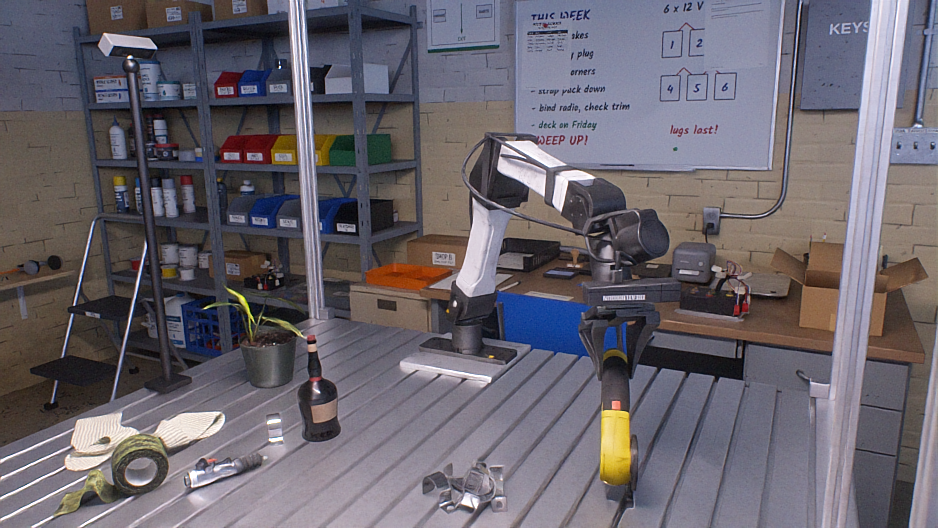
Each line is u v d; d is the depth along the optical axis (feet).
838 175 7.725
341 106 10.925
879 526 6.005
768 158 7.972
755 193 8.187
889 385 5.745
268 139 10.575
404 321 8.456
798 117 7.804
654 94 8.472
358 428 3.527
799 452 3.199
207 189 10.637
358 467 3.136
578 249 9.072
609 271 3.112
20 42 10.800
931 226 7.392
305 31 5.015
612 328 6.243
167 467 2.971
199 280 11.733
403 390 4.003
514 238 9.720
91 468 3.171
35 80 11.054
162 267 11.936
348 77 8.988
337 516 2.804
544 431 3.480
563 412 3.747
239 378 4.234
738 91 8.002
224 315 11.033
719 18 7.944
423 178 10.441
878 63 1.864
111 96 11.508
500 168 3.717
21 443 3.430
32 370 10.072
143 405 3.860
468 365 4.277
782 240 8.146
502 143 3.573
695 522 2.671
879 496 5.956
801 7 7.525
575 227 3.213
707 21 8.012
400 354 4.606
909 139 7.192
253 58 11.627
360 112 8.934
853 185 3.504
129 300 10.888
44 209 11.364
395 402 3.838
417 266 9.235
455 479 2.917
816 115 7.713
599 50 8.694
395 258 11.005
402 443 3.357
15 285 10.126
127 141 12.597
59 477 3.096
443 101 10.005
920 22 7.085
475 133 9.854
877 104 1.884
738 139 8.106
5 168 10.768
